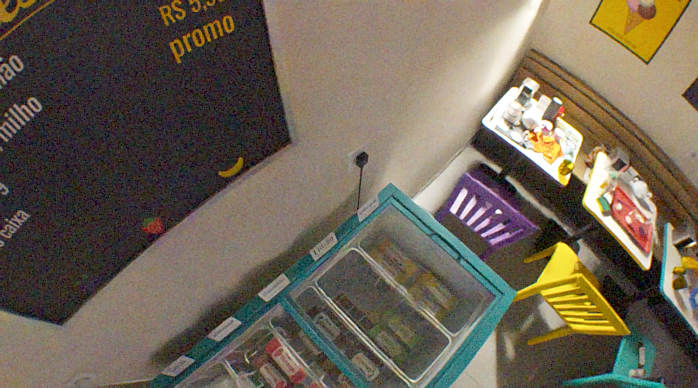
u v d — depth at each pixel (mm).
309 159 623
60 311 302
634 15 865
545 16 1382
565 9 1231
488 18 781
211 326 848
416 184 1694
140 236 378
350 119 631
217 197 459
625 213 1080
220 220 526
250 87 365
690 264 823
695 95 762
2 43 96
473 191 1129
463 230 1849
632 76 1110
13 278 204
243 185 511
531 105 1502
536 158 1262
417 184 1717
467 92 1189
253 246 702
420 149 1233
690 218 1057
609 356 1271
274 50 340
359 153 767
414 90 768
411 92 763
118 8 168
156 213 379
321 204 842
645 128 1204
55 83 162
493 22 837
